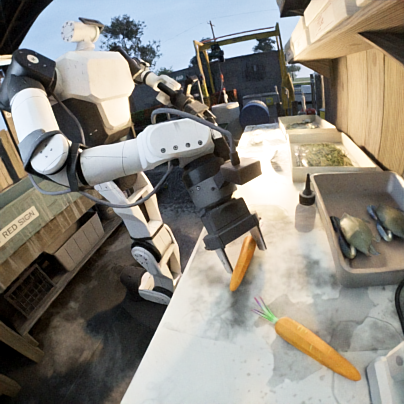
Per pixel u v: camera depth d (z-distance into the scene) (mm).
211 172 341
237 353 238
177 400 192
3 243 814
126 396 200
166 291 954
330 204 468
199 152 340
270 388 183
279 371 200
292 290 306
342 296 263
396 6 122
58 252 1286
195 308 323
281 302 293
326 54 646
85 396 717
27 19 1452
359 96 673
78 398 703
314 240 388
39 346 997
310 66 965
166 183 2782
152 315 1010
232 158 260
